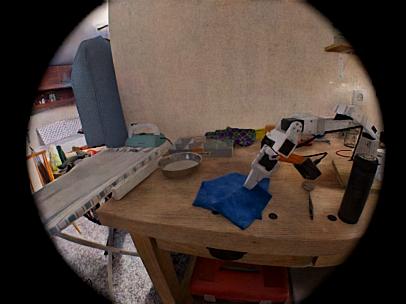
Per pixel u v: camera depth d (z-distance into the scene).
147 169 0.518
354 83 0.676
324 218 0.284
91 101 0.843
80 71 0.775
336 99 0.729
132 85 0.963
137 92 0.972
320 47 0.665
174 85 0.903
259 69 0.773
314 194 0.356
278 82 0.773
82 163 0.630
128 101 1.009
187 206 0.363
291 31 0.673
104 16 1.703
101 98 0.906
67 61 3.115
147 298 0.834
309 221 0.284
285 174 0.457
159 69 0.889
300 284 0.619
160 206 0.370
